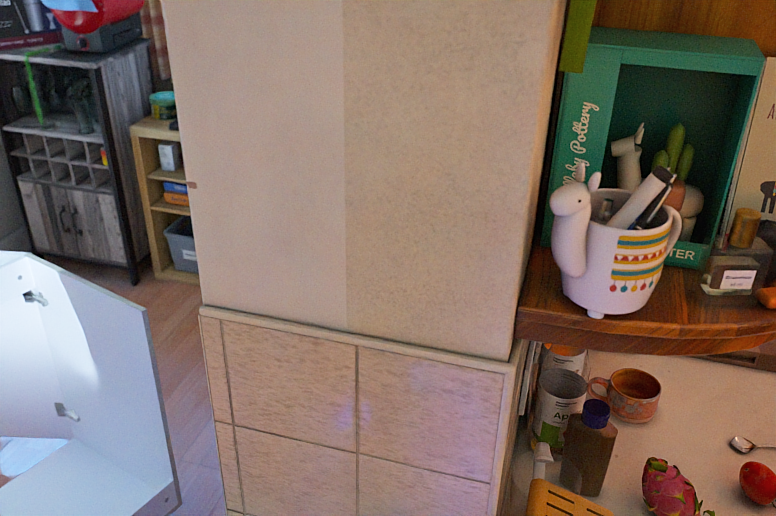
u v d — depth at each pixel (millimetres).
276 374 786
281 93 627
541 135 641
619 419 1311
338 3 574
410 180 633
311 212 679
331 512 875
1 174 3335
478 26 553
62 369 2163
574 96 705
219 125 660
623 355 1474
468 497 795
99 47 2861
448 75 578
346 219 672
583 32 604
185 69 642
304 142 644
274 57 612
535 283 728
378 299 707
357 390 766
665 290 721
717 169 763
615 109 771
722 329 672
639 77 748
